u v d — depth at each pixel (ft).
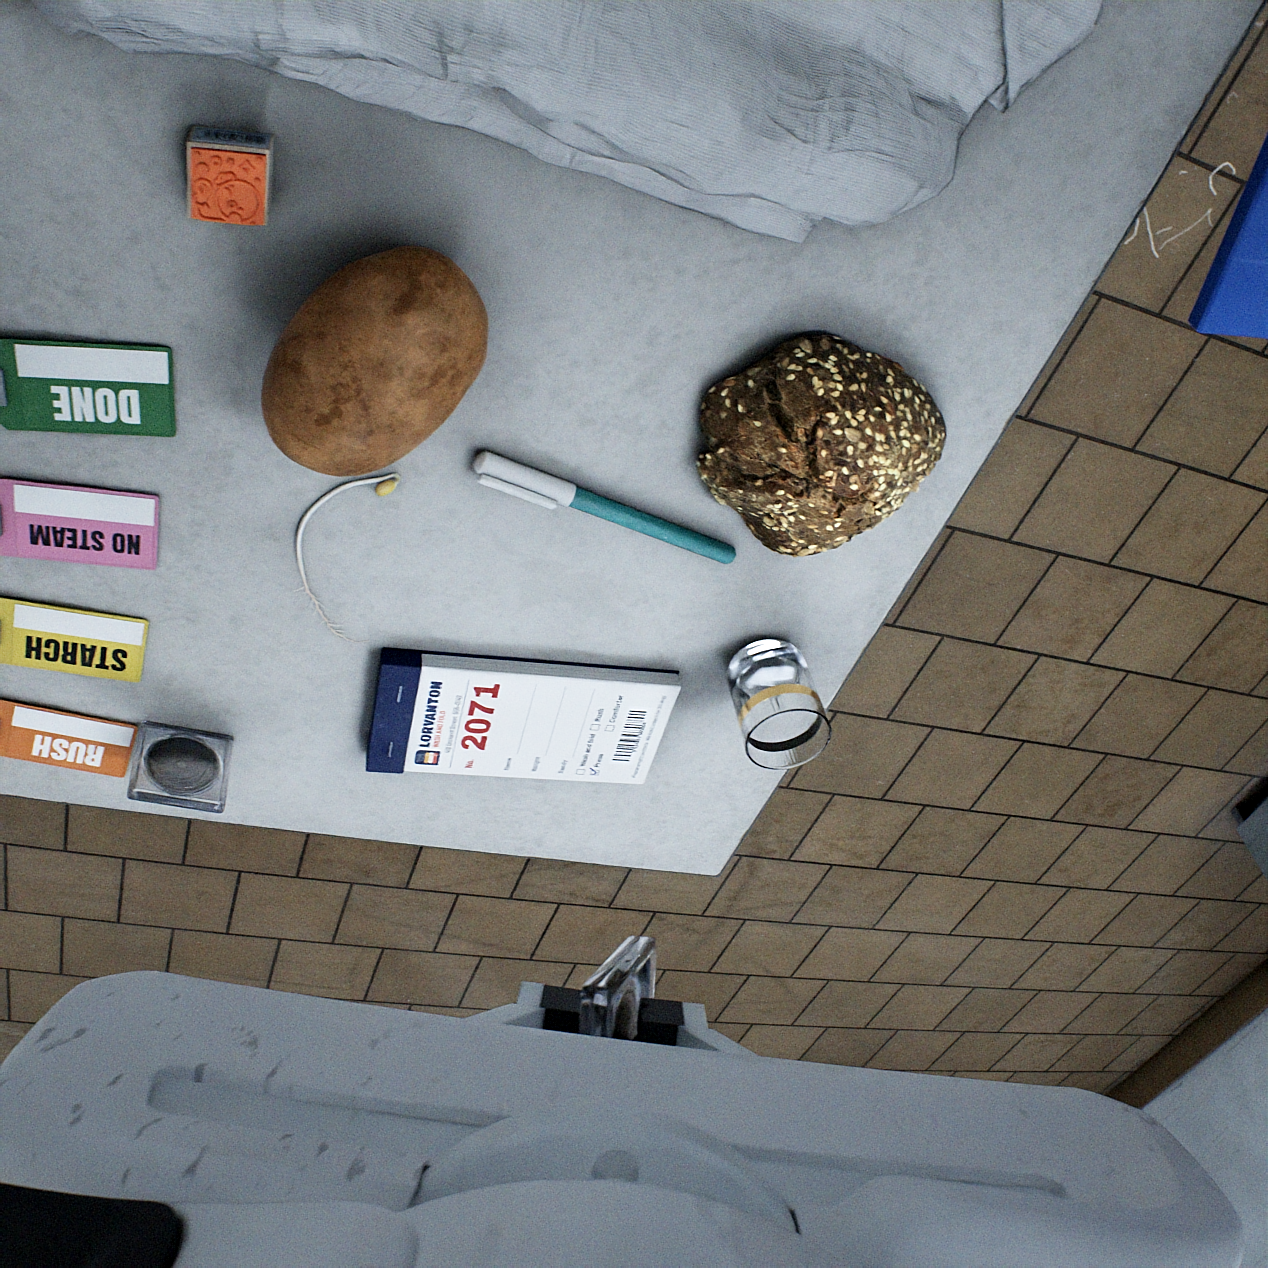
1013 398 1.863
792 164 1.384
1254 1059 9.599
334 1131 0.566
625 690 2.127
